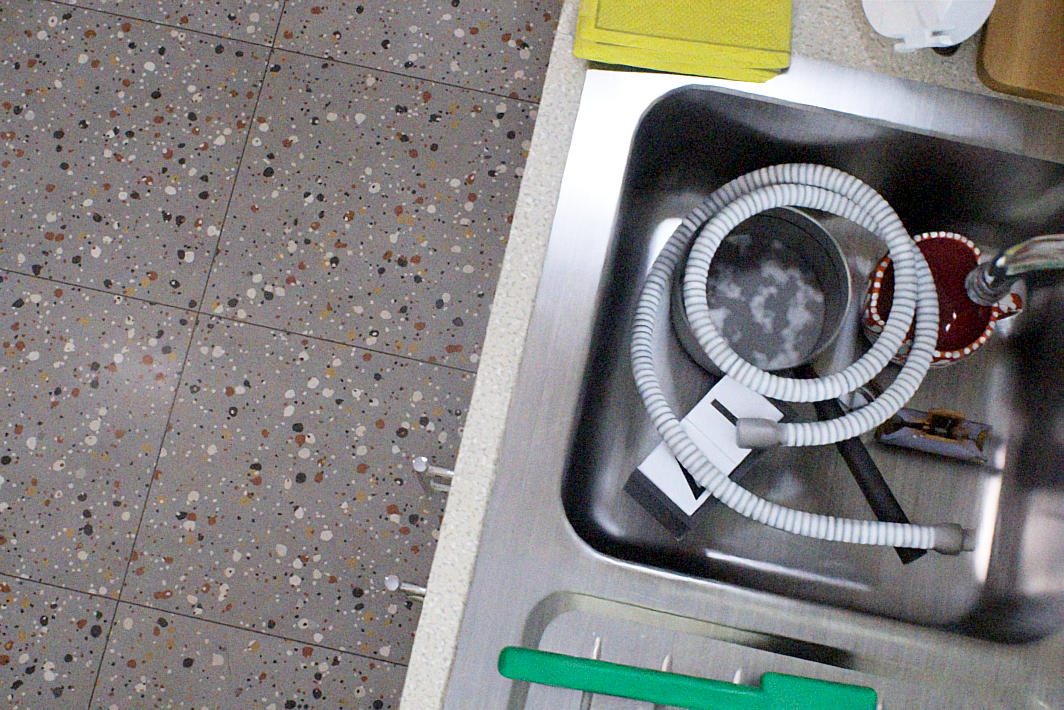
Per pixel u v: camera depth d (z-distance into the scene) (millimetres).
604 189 1072
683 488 1104
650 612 1010
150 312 1983
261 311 1984
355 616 1897
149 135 2038
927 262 1205
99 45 2066
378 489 1933
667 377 1203
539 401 1038
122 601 1900
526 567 1013
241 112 2046
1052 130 1084
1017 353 1205
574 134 1082
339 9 2080
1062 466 1092
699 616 1007
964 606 1161
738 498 1079
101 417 1952
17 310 1983
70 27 2072
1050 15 1088
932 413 1151
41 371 1965
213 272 1996
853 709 949
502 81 2058
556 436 1033
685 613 1008
